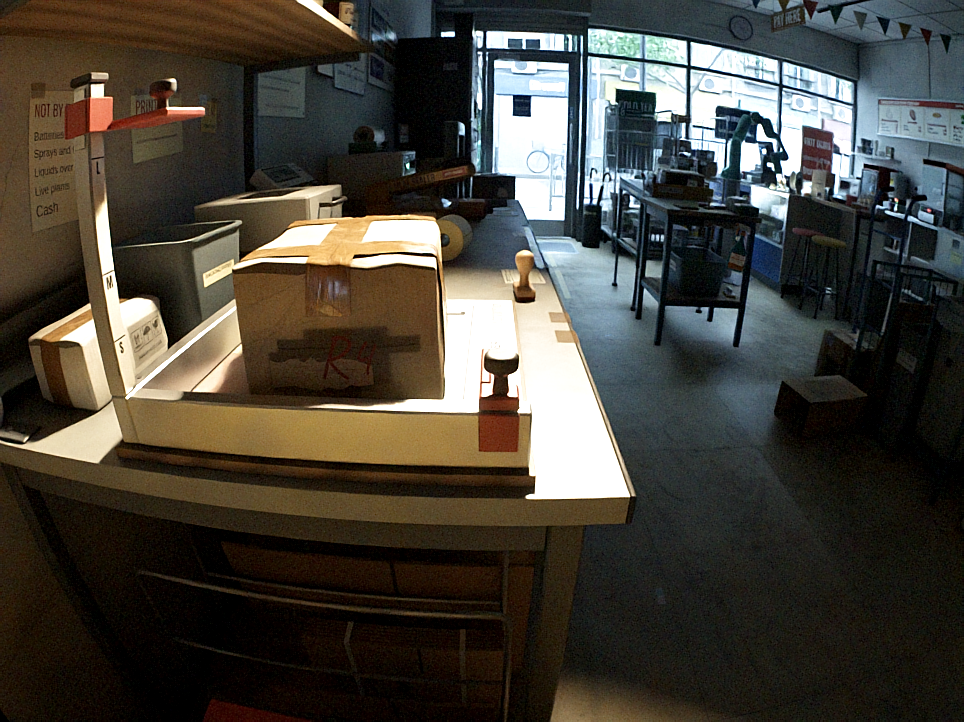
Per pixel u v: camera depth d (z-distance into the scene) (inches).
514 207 78.76
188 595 37.57
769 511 64.84
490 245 51.37
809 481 70.39
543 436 19.48
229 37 29.68
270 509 16.37
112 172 28.07
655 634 47.62
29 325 20.13
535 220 239.93
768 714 36.11
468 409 16.17
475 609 33.30
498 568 31.08
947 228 142.62
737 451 79.36
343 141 86.23
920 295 163.93
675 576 55.31
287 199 31.59
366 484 16.50
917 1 111.36
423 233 22.16
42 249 22.03
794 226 160.66
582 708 39.84
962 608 40.54
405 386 19.40
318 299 17.68
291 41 34.80
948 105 141.14
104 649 21.99
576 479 17.00
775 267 170.48
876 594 47.23
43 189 21.27
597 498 16.08
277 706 33.12
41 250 21.95
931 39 138.45
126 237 30.89
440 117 130.21
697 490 70.46
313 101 68.51
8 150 17.59
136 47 27.27
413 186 64.37
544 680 20.56
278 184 40.79
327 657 31.00
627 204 220.23
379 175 73.71
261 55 38.60
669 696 40.16
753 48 202.50
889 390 76.54
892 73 174.58
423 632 31.53
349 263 17.78
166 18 21.38
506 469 16.74
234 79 44.00
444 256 44.64
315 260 17.72
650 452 79.95
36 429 17.17
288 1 23.70
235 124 46.08
